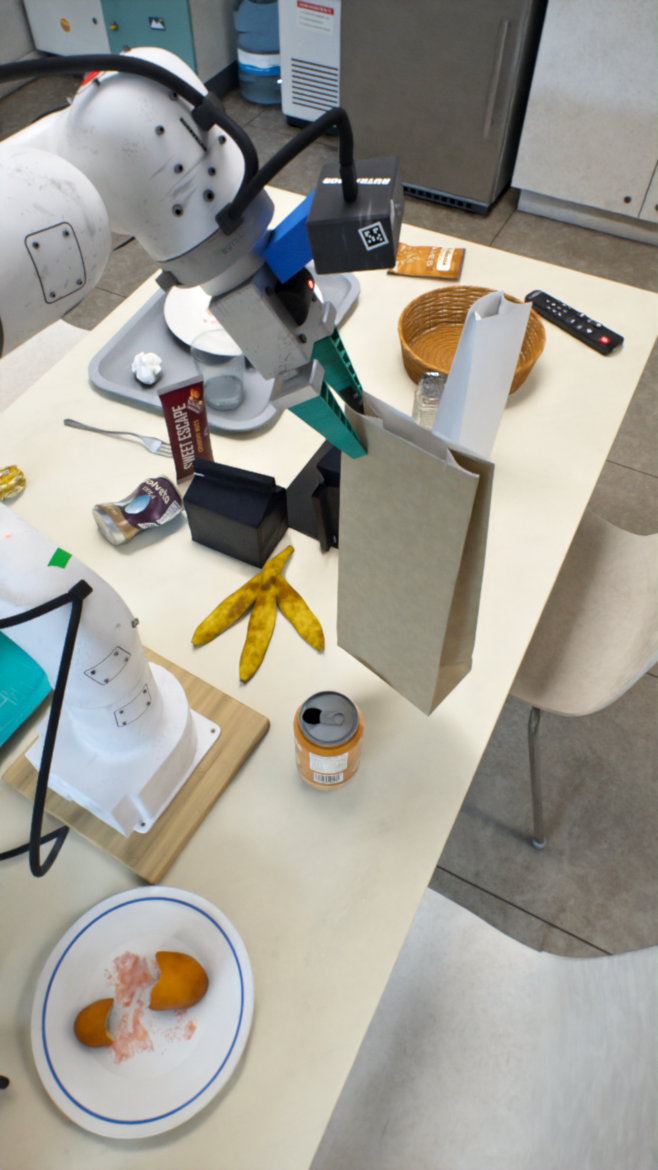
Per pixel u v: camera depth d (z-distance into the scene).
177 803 0.757
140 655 0.631
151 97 0.381
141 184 0.398
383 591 0.653
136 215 0.417
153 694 0.683
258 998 0.675
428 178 2.711
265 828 0.760
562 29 2.281
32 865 0.553
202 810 0.753
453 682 0.732
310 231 0.414
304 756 0.719
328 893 0.725
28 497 1.009
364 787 0.784
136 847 0.732
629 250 2.641
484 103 2.444
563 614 1.301
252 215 0.429
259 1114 0.626
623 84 2.312
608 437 1.075
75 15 3.137
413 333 1.182
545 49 2.339
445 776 0.791
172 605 0.912
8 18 3.192
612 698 1.087
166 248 0.430
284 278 0.464
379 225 0.406
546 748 1.595
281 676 0.858
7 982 0.681
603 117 2.402
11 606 0.565
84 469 1.038
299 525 0.977
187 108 0.392
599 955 1.369
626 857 1.468
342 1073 0.643
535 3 2.285
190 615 0.904
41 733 0.719
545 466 1.043
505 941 0.986
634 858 1.467
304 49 2.873
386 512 0.587
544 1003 0.935
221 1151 0.612
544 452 1.058
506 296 1.161
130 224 0.428
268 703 0.839
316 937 0.703
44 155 0.358
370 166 0.435
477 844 1.481
